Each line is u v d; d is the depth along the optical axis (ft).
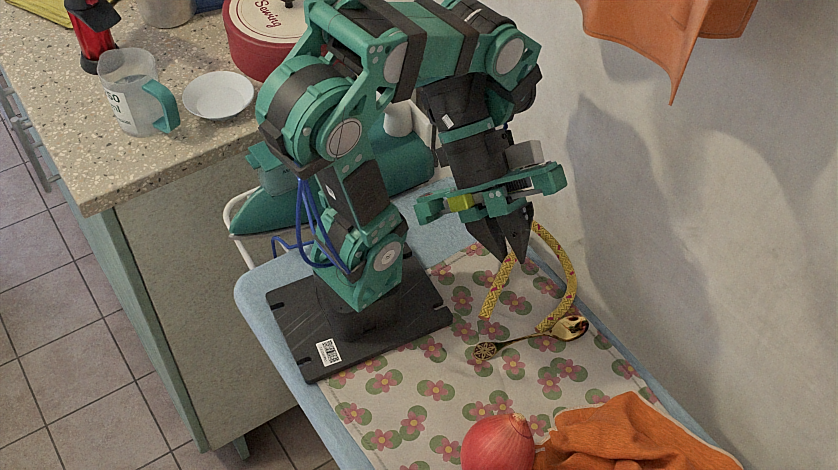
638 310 3.397
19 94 3.771
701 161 2.712
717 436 3.303
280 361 3.008
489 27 2.486
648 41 2.240
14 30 4.060
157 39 4.035
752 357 2.915
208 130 3.645
